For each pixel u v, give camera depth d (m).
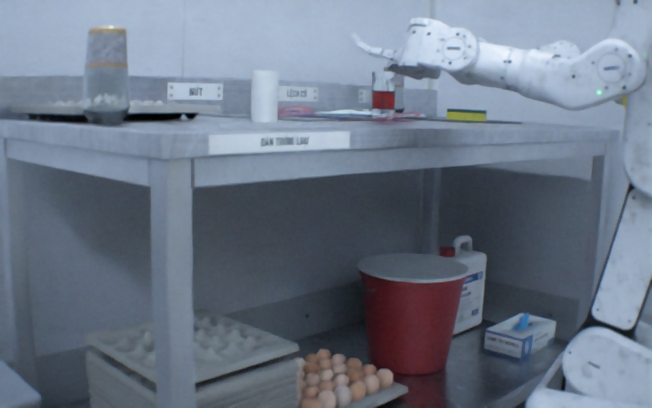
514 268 2.257
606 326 1.263
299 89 1.849
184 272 0.878
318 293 2.145
